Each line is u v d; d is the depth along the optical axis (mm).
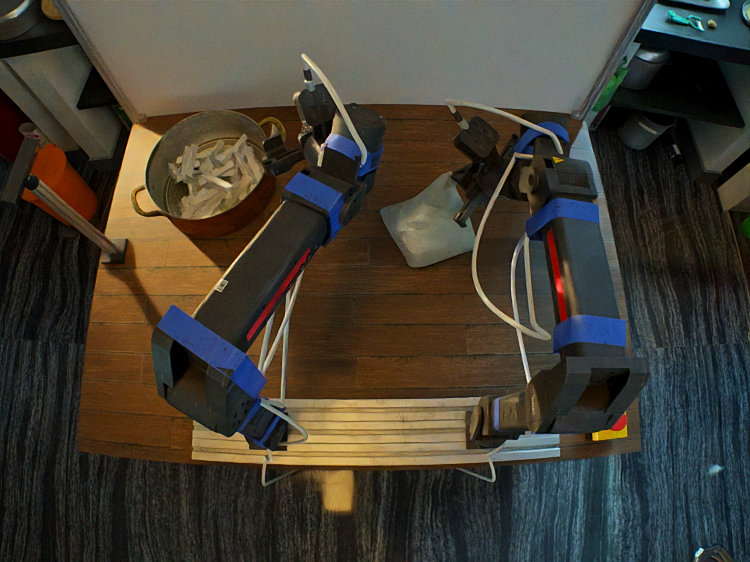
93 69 1512
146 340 868
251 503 1434
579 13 748
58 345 1593
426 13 783
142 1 707
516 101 1023
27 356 1576
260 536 1399
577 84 946
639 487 1437
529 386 448
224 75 932
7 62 1155
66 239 1737
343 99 1030
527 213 959
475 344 870
